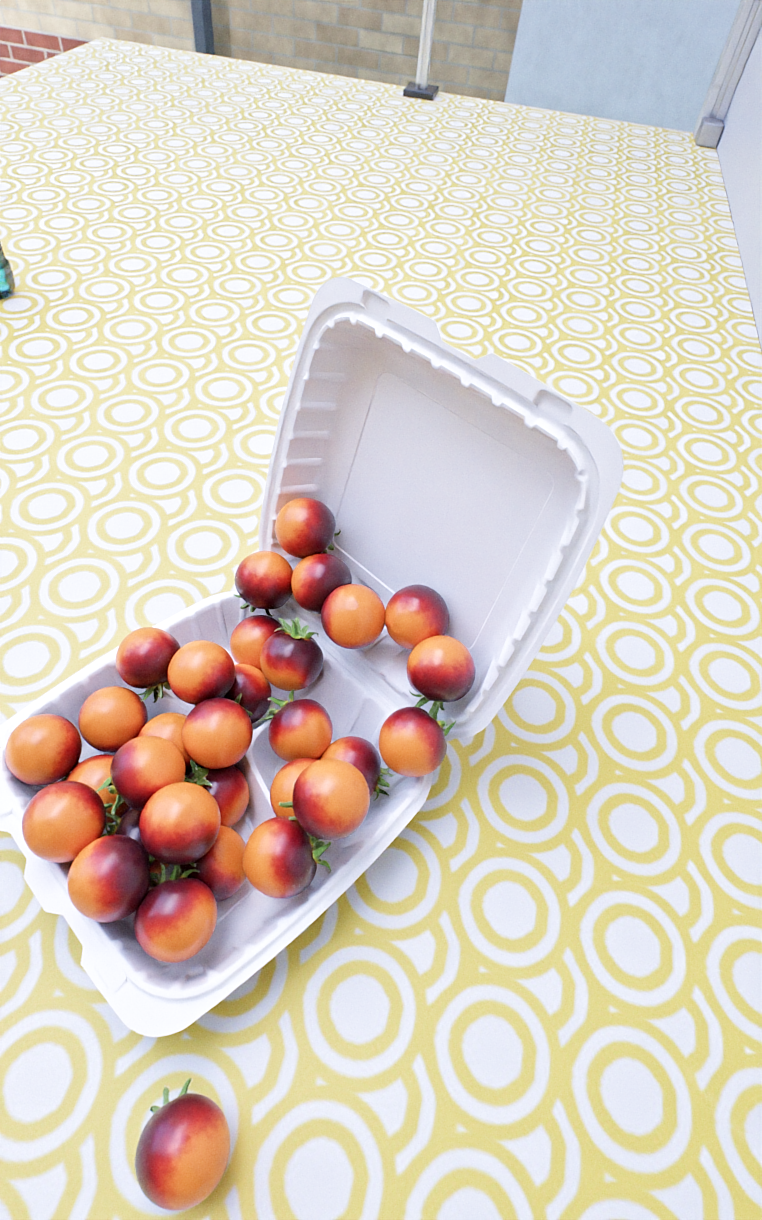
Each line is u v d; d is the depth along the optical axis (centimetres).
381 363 37.0
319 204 95.1
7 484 54.4
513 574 35.2
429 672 35.1
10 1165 28.1
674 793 41.2
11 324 69.6
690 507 58.6
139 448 58.5
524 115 129.2
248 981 33.1
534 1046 32.2
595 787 41.1
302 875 31.3
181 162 101.5
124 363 66.6
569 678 46.1
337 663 41.4
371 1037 31.9
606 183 108.7
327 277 81.3
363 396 38.5
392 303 32.1
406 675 39.9
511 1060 31.7
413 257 86.4
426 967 34.0
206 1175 26.0
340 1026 32.1
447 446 35.8
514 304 80.2
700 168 116.6
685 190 109.1
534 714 44.1
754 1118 31.0
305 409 38.4
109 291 75.4
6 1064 30.3
